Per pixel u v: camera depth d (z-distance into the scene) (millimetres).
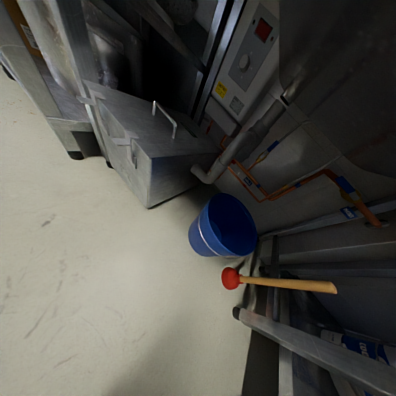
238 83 394
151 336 280
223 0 335
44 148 359
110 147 336
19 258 230
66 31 182
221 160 324
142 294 313
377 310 412
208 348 330
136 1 234
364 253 354
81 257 283
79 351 214
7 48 186
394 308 375
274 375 391
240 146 281
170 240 444
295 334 255
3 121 332
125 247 349
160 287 346
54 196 313
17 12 290
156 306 316
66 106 320
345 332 507
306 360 307
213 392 286
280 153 499
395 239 301
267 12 283
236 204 490
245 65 344
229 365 336
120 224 374
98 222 342
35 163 326
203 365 304
